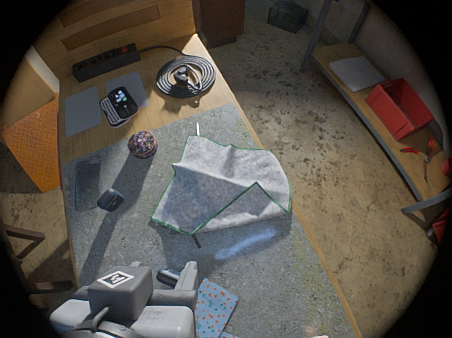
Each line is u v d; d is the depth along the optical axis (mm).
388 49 1324
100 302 109
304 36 1956
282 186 459
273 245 415
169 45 669
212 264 403
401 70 1302
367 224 1228
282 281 387
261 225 431
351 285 1094
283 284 385
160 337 101
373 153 1422
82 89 603
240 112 548
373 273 1112
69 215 446
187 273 195
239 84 1694
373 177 1349
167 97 575
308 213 1268
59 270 1153
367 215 1250
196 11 1269
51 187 1358
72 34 519
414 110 1229
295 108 1586
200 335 350
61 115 565
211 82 584
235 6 1555
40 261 1170
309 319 358
